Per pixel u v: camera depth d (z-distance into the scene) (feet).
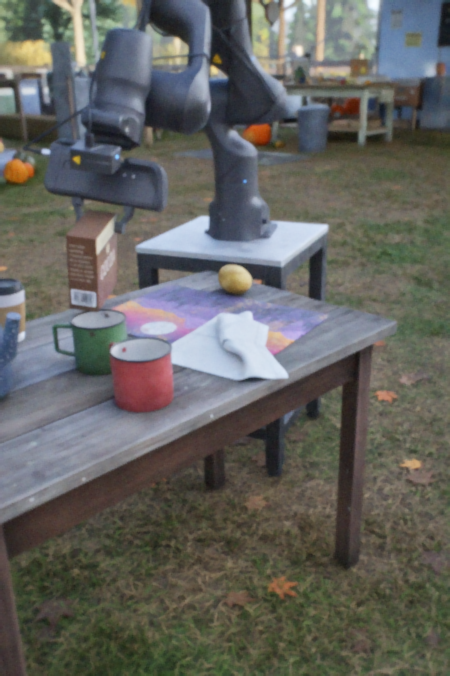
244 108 5.286
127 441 2.886
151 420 3.053
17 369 3.601
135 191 3.595
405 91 34.453
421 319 9.350
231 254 5.287
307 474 5.871
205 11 3.990
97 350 3.456
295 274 11.513
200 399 3.238
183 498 5.553
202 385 3.380
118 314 3.643
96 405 3.201
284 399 3.781
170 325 4.146
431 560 4.840
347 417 4.385
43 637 4.255
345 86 28.608
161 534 5.143
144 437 2.915
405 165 23.422
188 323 4.173
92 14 60.642
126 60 3.486
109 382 3.432
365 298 10.220
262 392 3.403
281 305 4.456
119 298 4.684
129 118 3.483
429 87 33.550
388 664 4.027
